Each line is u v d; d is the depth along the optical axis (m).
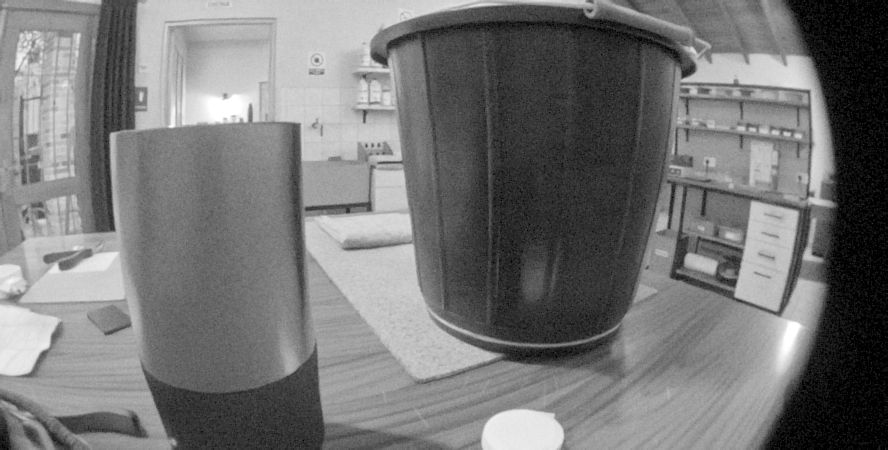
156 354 0.146
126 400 0.233
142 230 0.135
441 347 0.341
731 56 3.991
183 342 0.142
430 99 0.300
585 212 0.265
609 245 0.273
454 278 0.329
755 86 2.076
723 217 2.547
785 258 1.638
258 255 0.151
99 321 0.336
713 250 2.476
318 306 0.437
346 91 3.294
